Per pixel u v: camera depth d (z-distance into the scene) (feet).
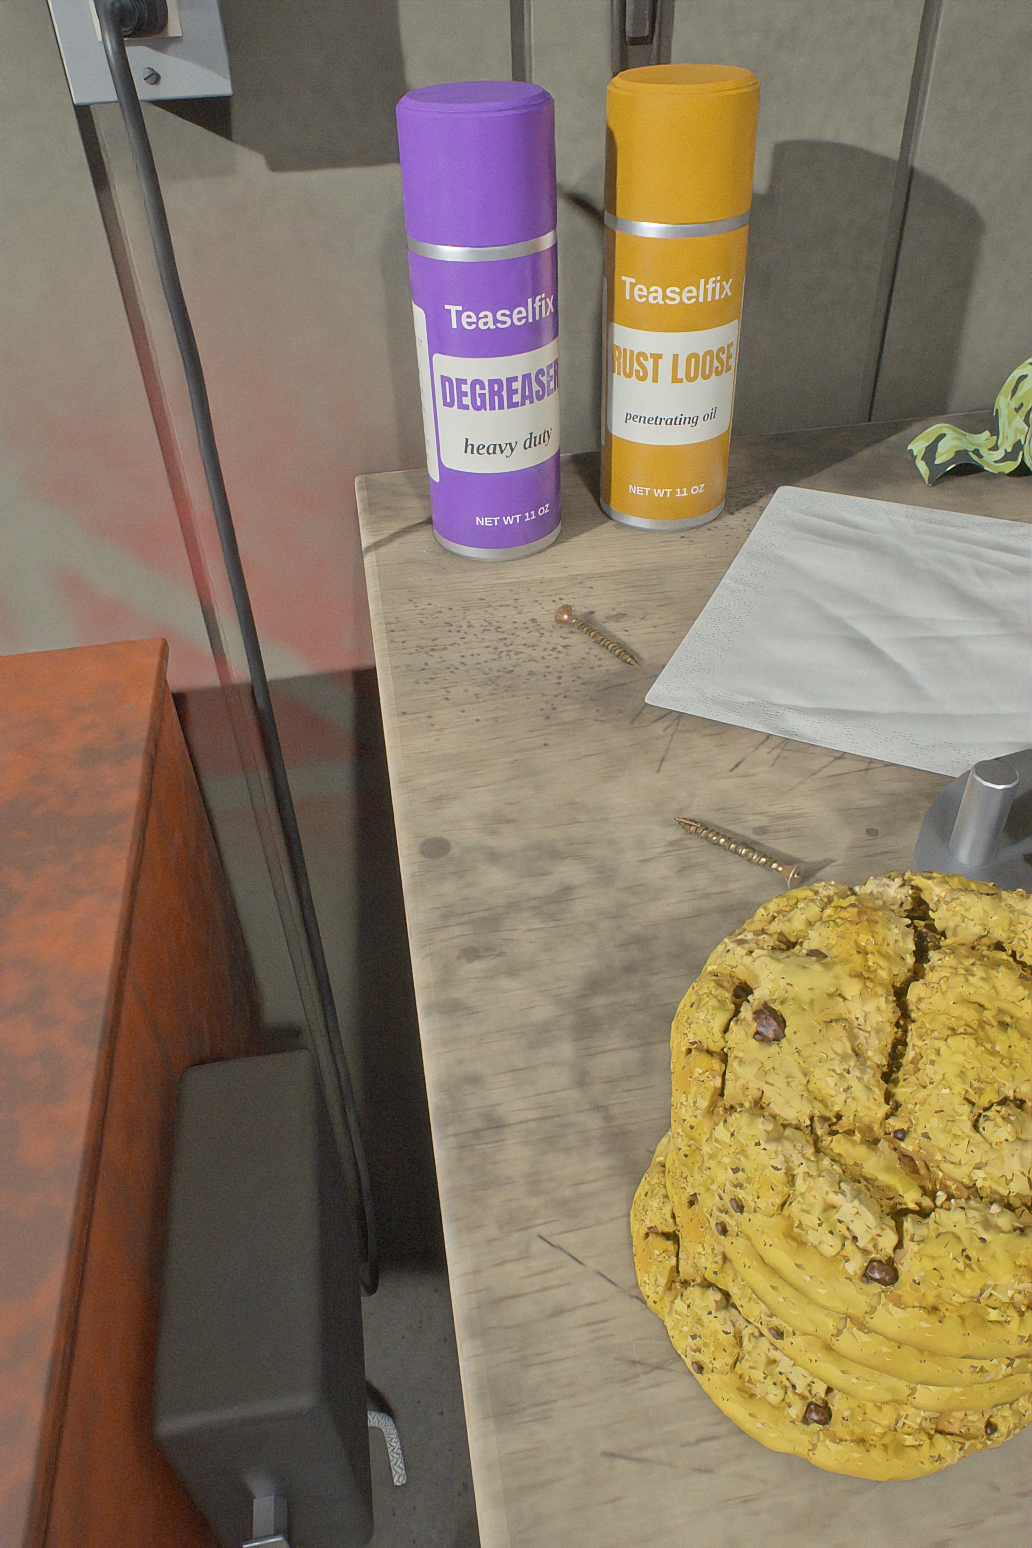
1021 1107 0.678
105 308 1.832
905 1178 0.654
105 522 2.062
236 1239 1.264
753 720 1.435
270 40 1.640
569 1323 0.859
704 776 1.359
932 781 1.337
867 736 1.402
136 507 2.054
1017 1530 0.744
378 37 1.660
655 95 1.453
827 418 2.175
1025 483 1.943
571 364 2.022
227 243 1.801
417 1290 3.846
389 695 1.513
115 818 1.475
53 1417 0.913
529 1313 0.866
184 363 1.475
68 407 1.921
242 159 1.730
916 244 1.989
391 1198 3.696
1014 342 2.140
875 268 2.004
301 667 2.332
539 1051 1.055
